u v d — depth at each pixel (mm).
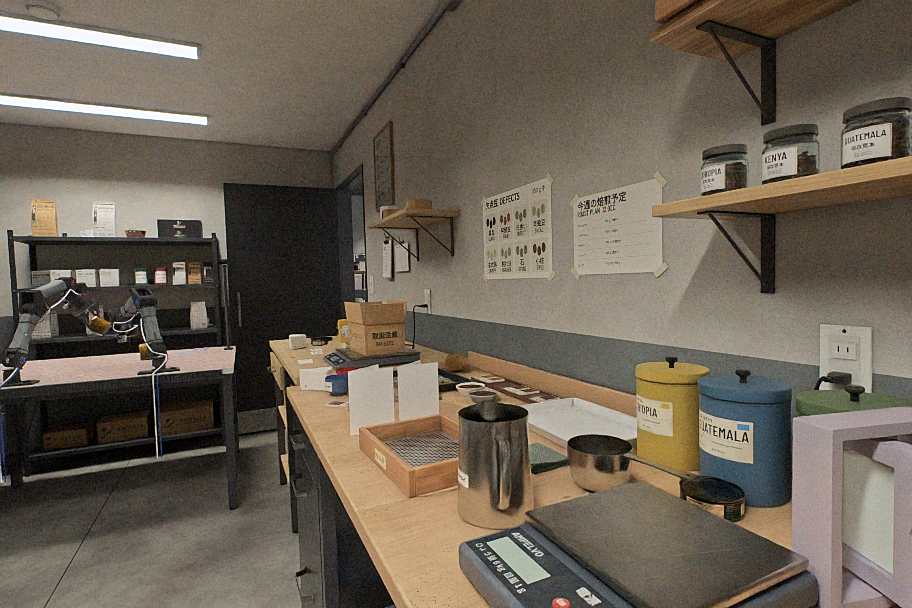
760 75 849
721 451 725
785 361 833
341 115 3354
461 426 691
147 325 2445
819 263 778
